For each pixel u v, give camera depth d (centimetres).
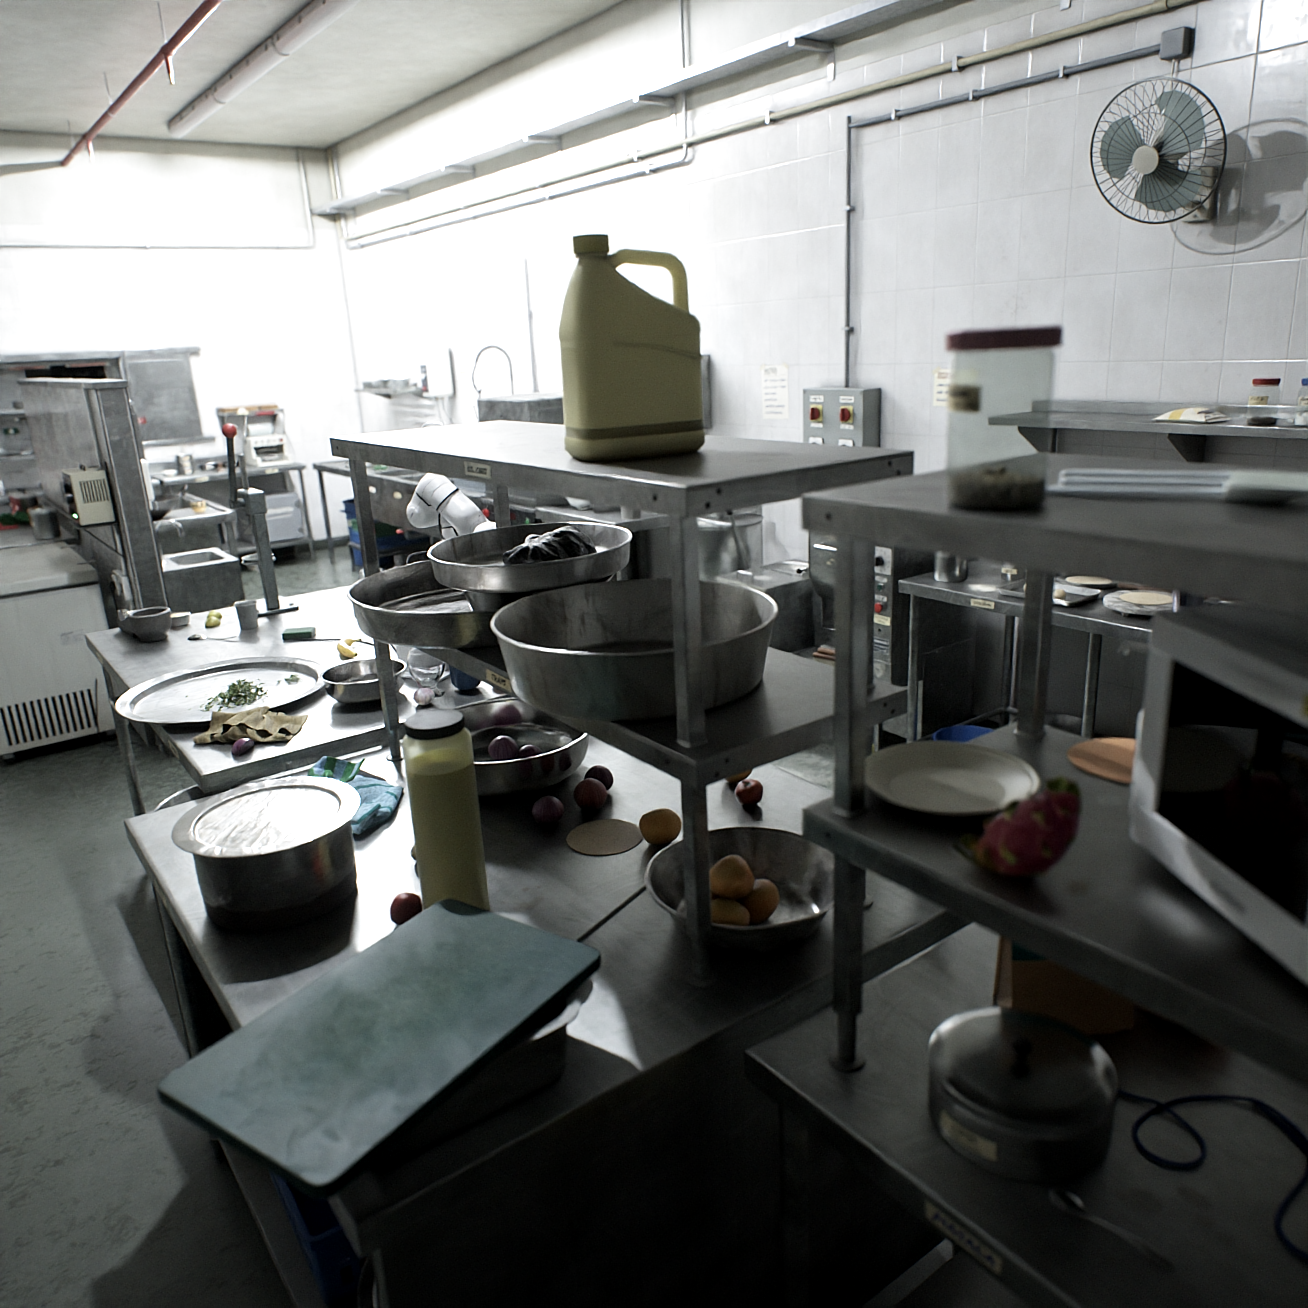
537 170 641.8
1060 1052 121.8
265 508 356.0
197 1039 230.0
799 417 504.5
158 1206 227.2
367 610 195.0
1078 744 139.0
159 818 216.3
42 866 384.2
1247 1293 100.3
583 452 152.1
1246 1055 85.4
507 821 206.9
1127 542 84.3
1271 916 89.3
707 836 145.7
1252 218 325.2
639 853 191.4
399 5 530.6
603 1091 131.5
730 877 161.4
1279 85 311.5
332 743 243.7
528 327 684.9
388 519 767.7
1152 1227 108.0
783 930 154.3
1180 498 99.6
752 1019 145.2
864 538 107.4
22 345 797.4
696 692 138.6
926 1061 133.9
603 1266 139.7
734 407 541.2
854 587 114.2
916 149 418.6
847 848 119.9
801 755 448.5
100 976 313.5
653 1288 146.9
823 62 446.8
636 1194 140.5
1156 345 357.8
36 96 672.9
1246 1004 85.9
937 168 412.6
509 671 160.7
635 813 207.5
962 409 97.1
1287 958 87.7
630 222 578.3
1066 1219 109.5
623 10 544.7
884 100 425.9
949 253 416.6
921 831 117.8
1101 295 369.7
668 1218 145.5
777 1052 136.9
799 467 135.4
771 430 522.4
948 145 406.4
